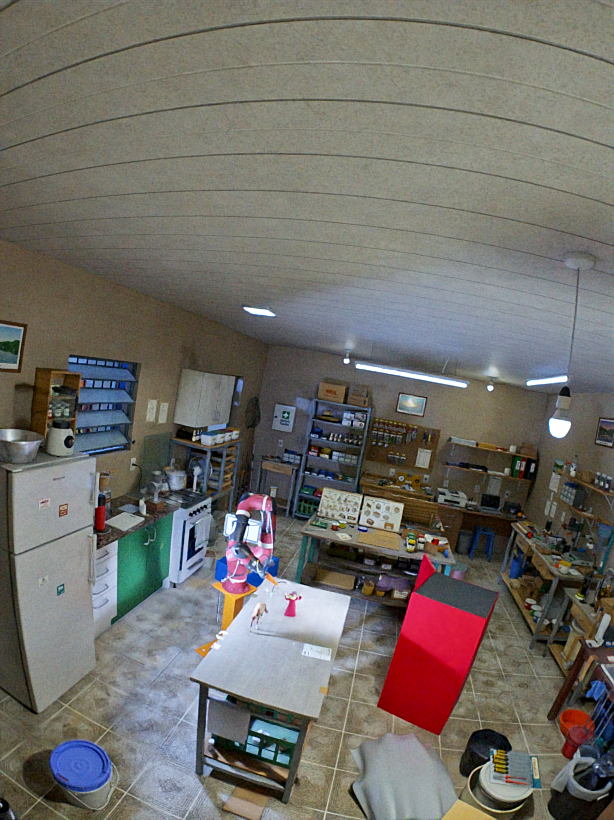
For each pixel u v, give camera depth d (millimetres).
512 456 5964
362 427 6036
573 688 2393
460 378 6092
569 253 999
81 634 2019
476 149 670
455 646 2147
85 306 2537
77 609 1983
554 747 1921
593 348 2083
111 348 2923
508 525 5933
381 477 6351
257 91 605
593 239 876
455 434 6134
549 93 451
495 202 860
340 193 1001
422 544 3598
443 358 4251
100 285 2637
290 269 1871
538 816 1350
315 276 1928
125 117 697
